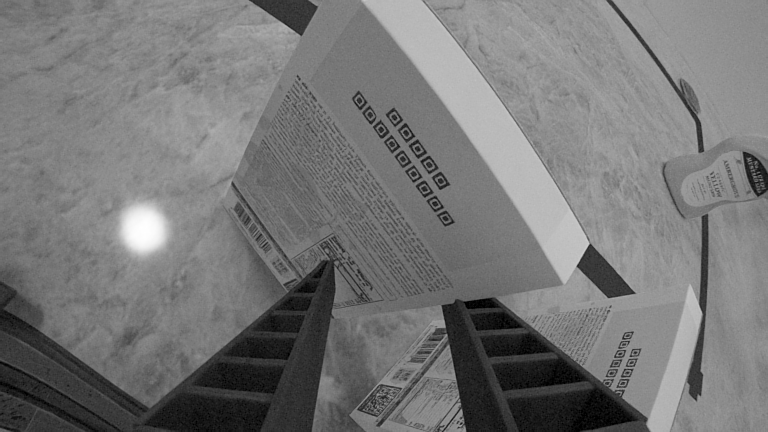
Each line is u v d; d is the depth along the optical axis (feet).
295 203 0.483
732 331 1.818
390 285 0.439
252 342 0.304
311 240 0.512
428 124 0.271
